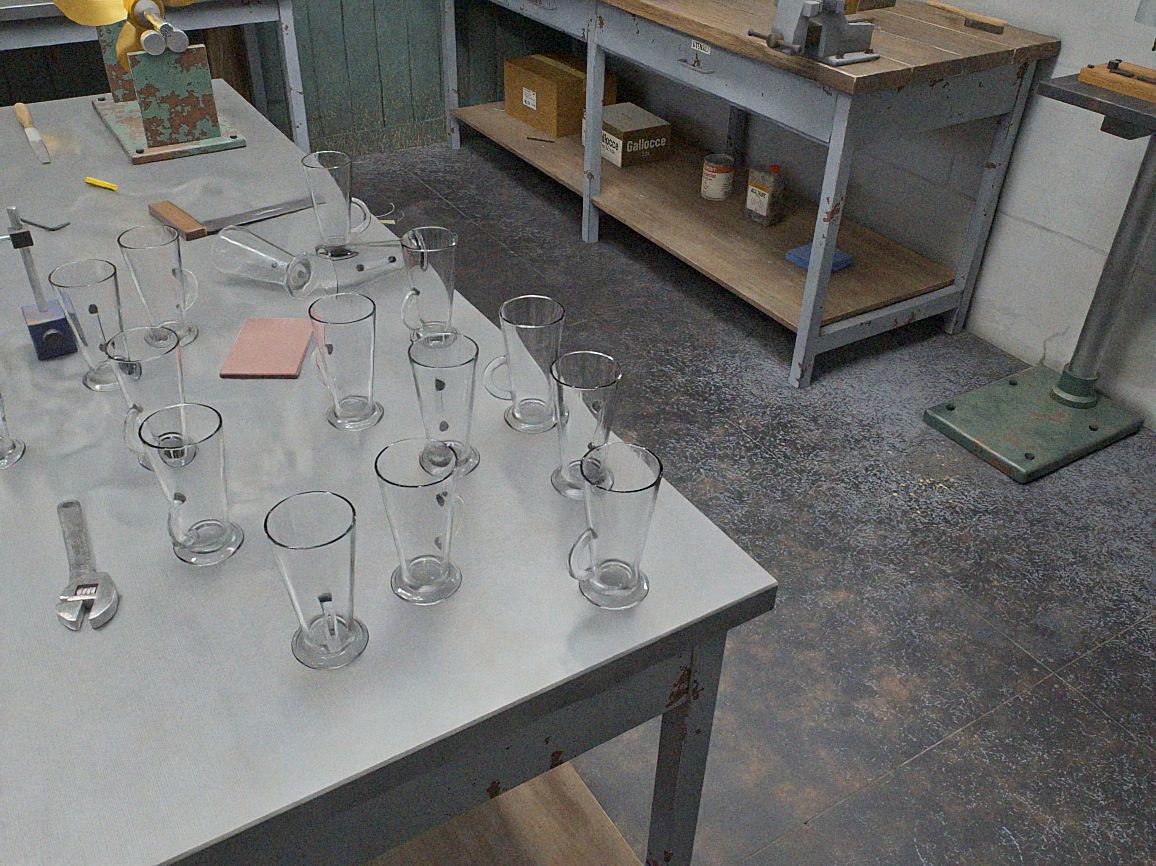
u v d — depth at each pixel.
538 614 0.972
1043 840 1.731
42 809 0.788
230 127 2.055
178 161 1.942
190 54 1.902
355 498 1.111
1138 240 2.504
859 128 2.494
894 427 2.753
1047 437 2.649
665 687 1.088
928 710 1.957
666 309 3.286
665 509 1.106
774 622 2.142
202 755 0.832
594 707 1.034
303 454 1.176
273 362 1.327
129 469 1.146
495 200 4.009
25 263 1.288
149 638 0.937
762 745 1.882
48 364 1.328
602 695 1.030
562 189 4.118
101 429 1.209
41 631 0.941
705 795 1.791
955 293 3.080
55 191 1.808
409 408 1.259
